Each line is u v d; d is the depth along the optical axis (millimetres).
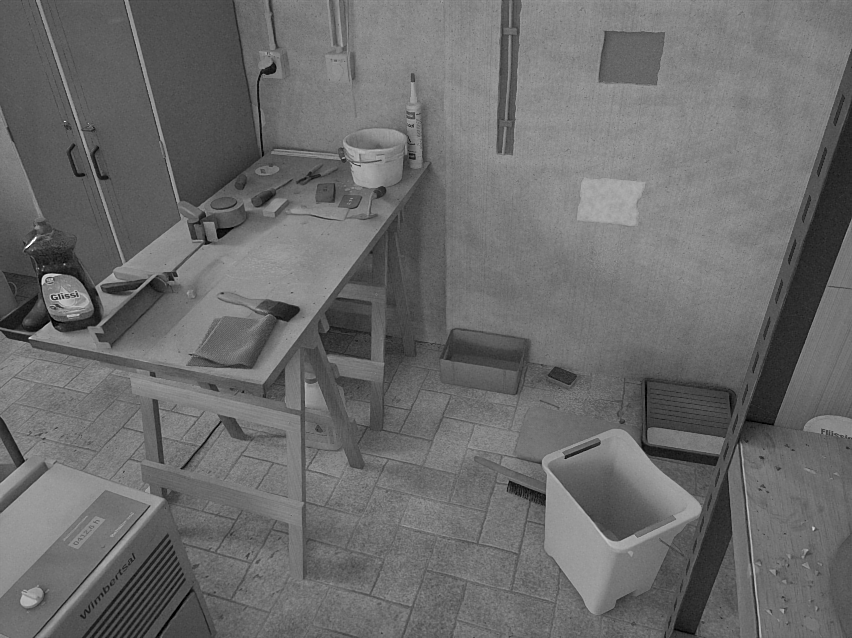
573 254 2336
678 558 1917
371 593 1858
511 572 1897
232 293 1635
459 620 1785
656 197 2135
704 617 1770
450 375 2534
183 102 2042
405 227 2503
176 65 1986
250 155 2449
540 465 2218
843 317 1989
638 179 2120
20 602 1219
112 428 2427
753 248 2132
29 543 1335
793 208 2026
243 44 2290
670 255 2230
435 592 1854
